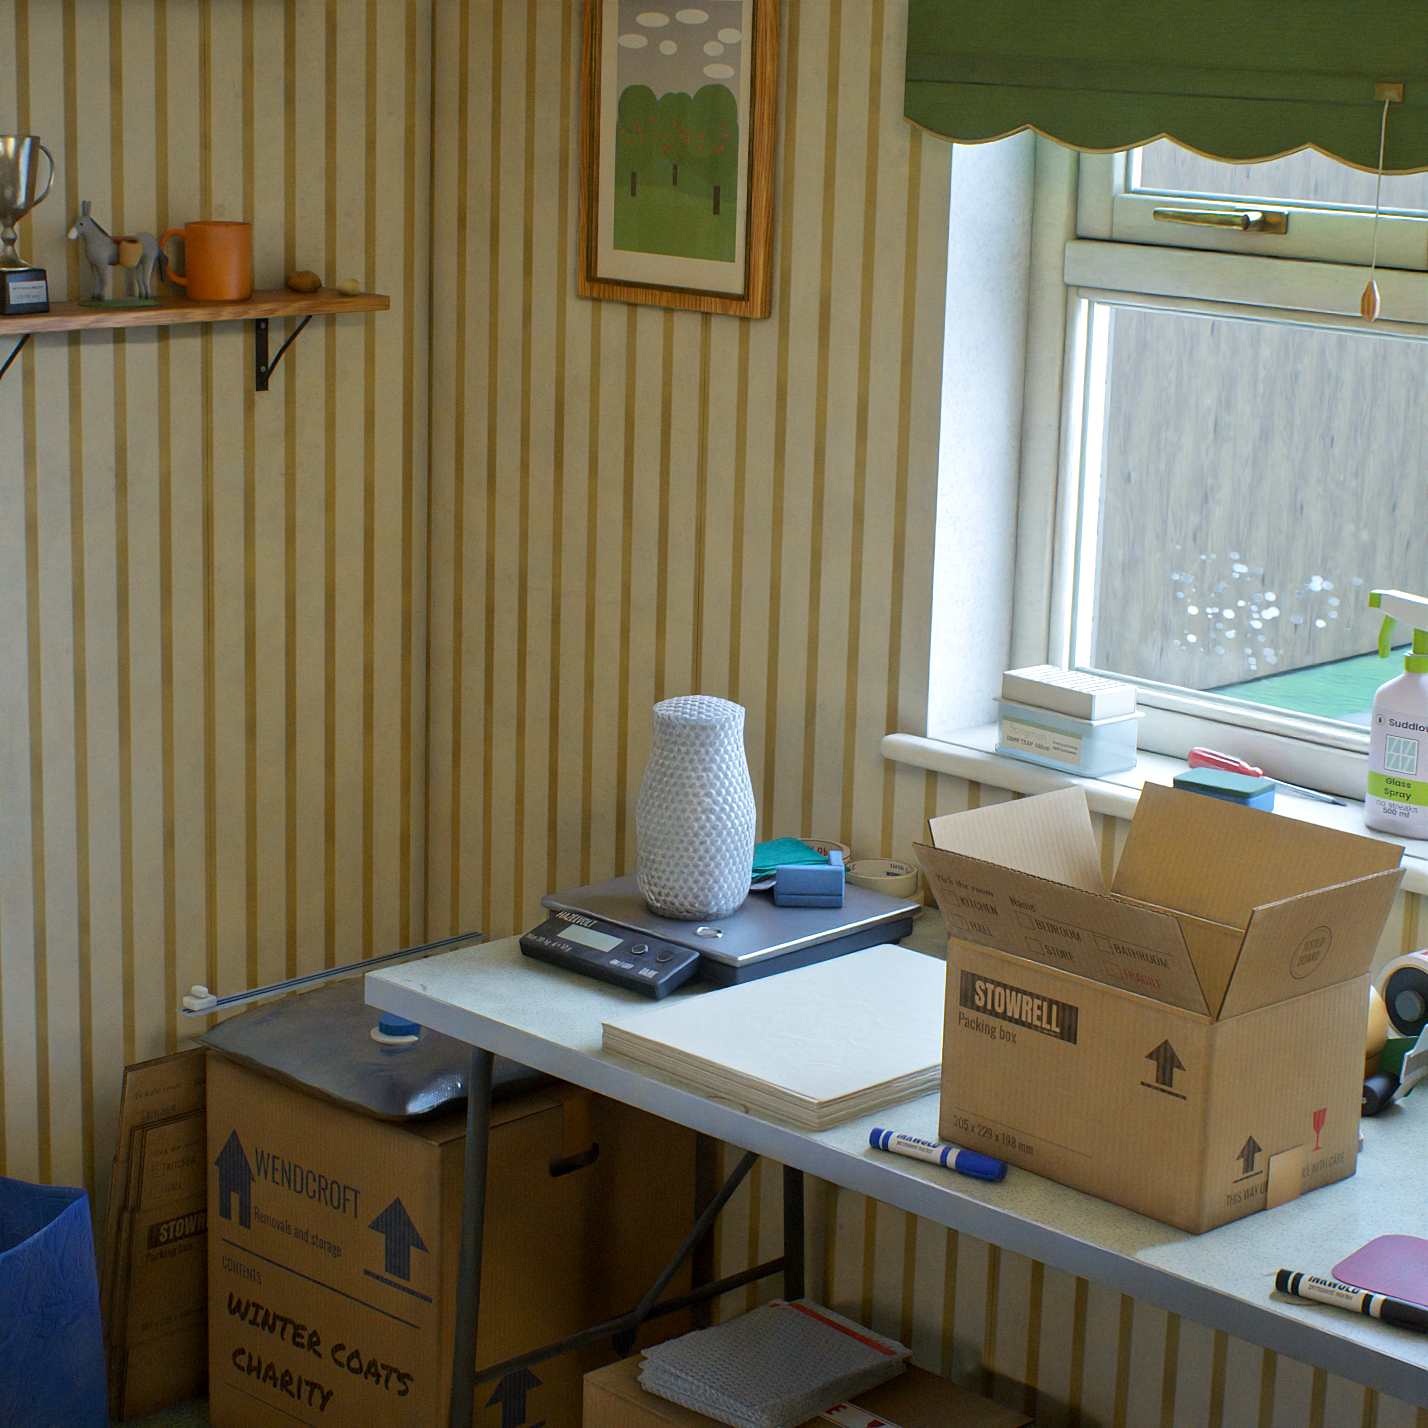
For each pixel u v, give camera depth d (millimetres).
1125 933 2637
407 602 4218
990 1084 2829
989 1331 3691
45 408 3759
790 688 3776
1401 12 2993
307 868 4176
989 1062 2827
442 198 4103
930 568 3590
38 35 3661
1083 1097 2748
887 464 3615
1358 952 2747
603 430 3947
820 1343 3443
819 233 3640
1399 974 3091
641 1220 3837
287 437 4025
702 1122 2976
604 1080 3069
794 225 3666
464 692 4212
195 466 3930
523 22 3947
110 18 3726
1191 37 3168
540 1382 3754
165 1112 3856
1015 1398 3676
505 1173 3646
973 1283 3698
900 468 3602
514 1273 3686
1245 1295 2554
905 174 3535
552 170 3947
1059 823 2964
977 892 2761
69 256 3745
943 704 3641
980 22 3358
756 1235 3953
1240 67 3131
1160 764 3526
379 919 4283
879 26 3532
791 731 3785
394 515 4175
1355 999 2771
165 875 4011
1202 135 3175
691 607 3878
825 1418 3347
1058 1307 3608
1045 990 2764
